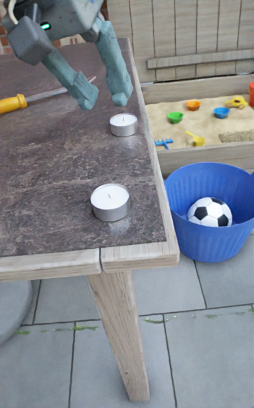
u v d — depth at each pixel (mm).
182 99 1846
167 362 850
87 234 269
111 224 276
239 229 928
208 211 1060
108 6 1548
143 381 652
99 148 381
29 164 369
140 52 1692
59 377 846
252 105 1682
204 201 1095
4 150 403
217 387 786
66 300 1039
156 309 980
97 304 397
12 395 819
